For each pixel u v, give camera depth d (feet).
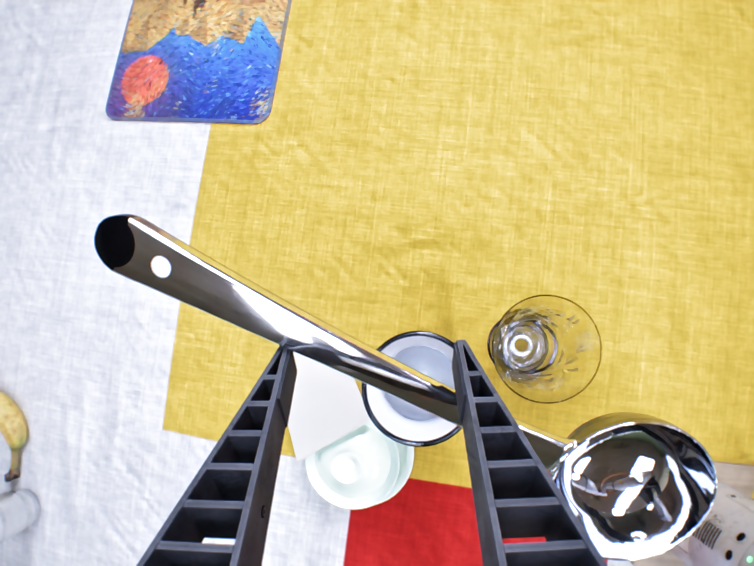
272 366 0.616
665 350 1.536
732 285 1.521
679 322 1.537
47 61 2.030
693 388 1.510
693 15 1.621
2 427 1.768
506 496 0.513
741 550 1.025
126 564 1.742
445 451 1.612
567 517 0.423
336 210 1.748
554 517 0.449
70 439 1.826
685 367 1.521
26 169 1.985
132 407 1.796
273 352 1.733
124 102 1.924
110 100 1.937
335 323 1.709
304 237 1.757
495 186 1.672
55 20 2.050
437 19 1.764
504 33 1.720
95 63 1.982
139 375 1.804
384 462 1.432
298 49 1.836
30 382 1.879
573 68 1.670
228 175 1.826
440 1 1.769
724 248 1.536
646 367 1.540
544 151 1.658
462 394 0.572
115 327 1.839
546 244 1.628
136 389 1.801
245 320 0.617
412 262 1.690
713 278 1.533
